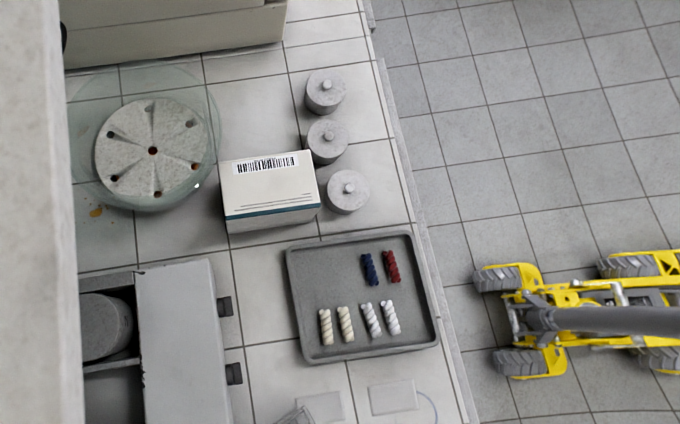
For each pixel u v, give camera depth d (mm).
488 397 1619
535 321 1474
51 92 216
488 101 1884
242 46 926
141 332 682
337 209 835
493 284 1593
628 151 1830
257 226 819
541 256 1734
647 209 1775
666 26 1954
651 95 1884
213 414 655
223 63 937
